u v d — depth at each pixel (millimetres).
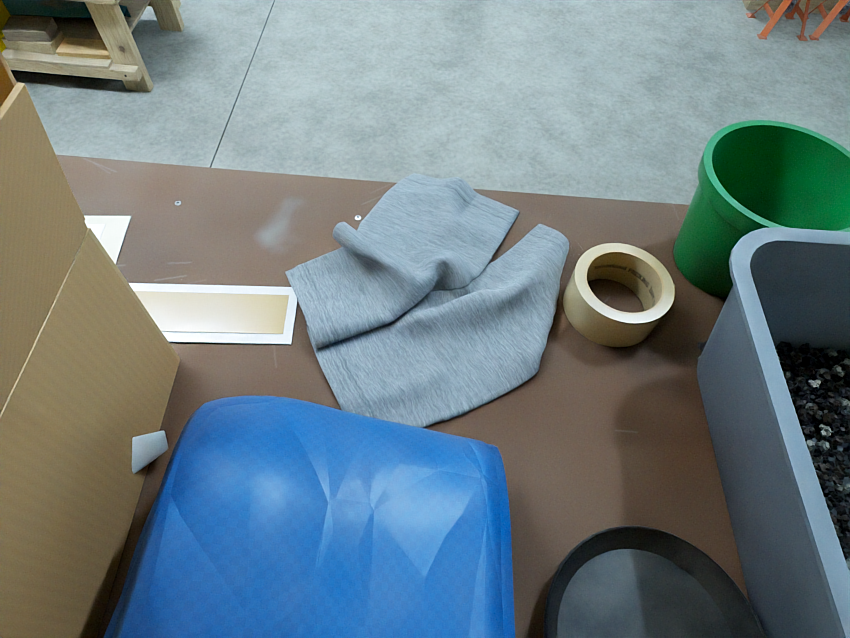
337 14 2422
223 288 591
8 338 305
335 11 2433
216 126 2000
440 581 362
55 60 1967
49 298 343
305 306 571
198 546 322
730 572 464
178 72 2156
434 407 525
